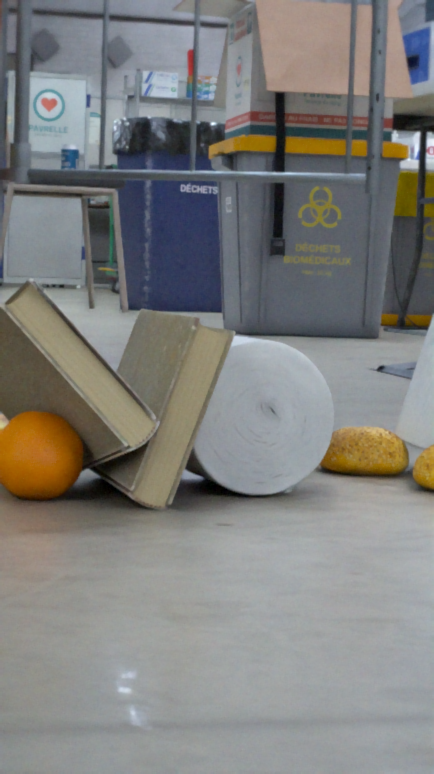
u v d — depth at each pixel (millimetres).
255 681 678
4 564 927
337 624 796
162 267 7225
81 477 1329
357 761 570
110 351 3451
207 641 749
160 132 7137
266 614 814
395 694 665
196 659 714
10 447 1174
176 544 1016
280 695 657
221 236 4948
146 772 550
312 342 4310
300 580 909
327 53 4578
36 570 912
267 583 896
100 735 592
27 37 2601
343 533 1082
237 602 841
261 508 1186
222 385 1234
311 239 4684
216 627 780
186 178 2548
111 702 638
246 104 4702
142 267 7207
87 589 862
